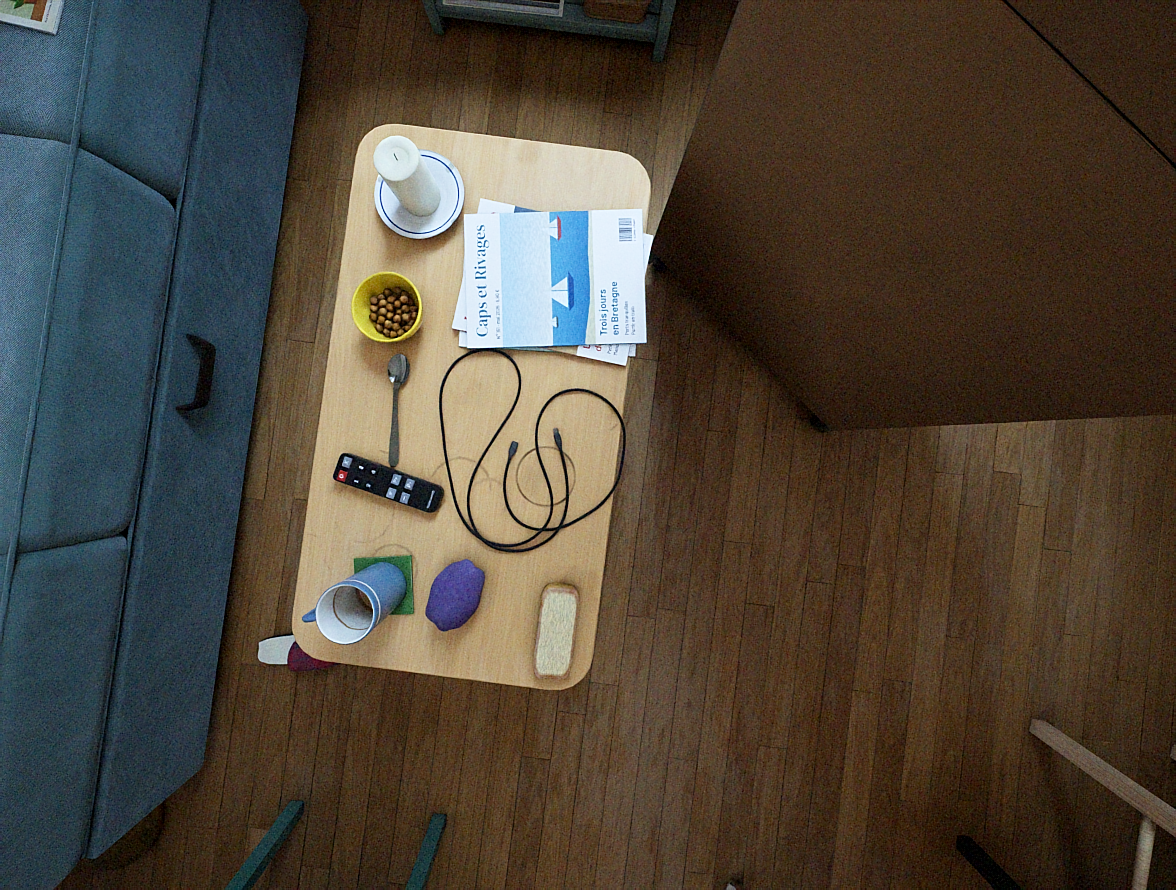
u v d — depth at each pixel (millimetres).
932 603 995
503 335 593
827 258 541
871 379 656
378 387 604
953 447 1002
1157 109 256
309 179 1016
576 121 1018
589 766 987
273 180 925
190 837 985
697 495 1000
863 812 985
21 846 615
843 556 997
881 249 472
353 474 585
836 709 990
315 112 1019
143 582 750
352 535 600
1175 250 296
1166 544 997
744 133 494
